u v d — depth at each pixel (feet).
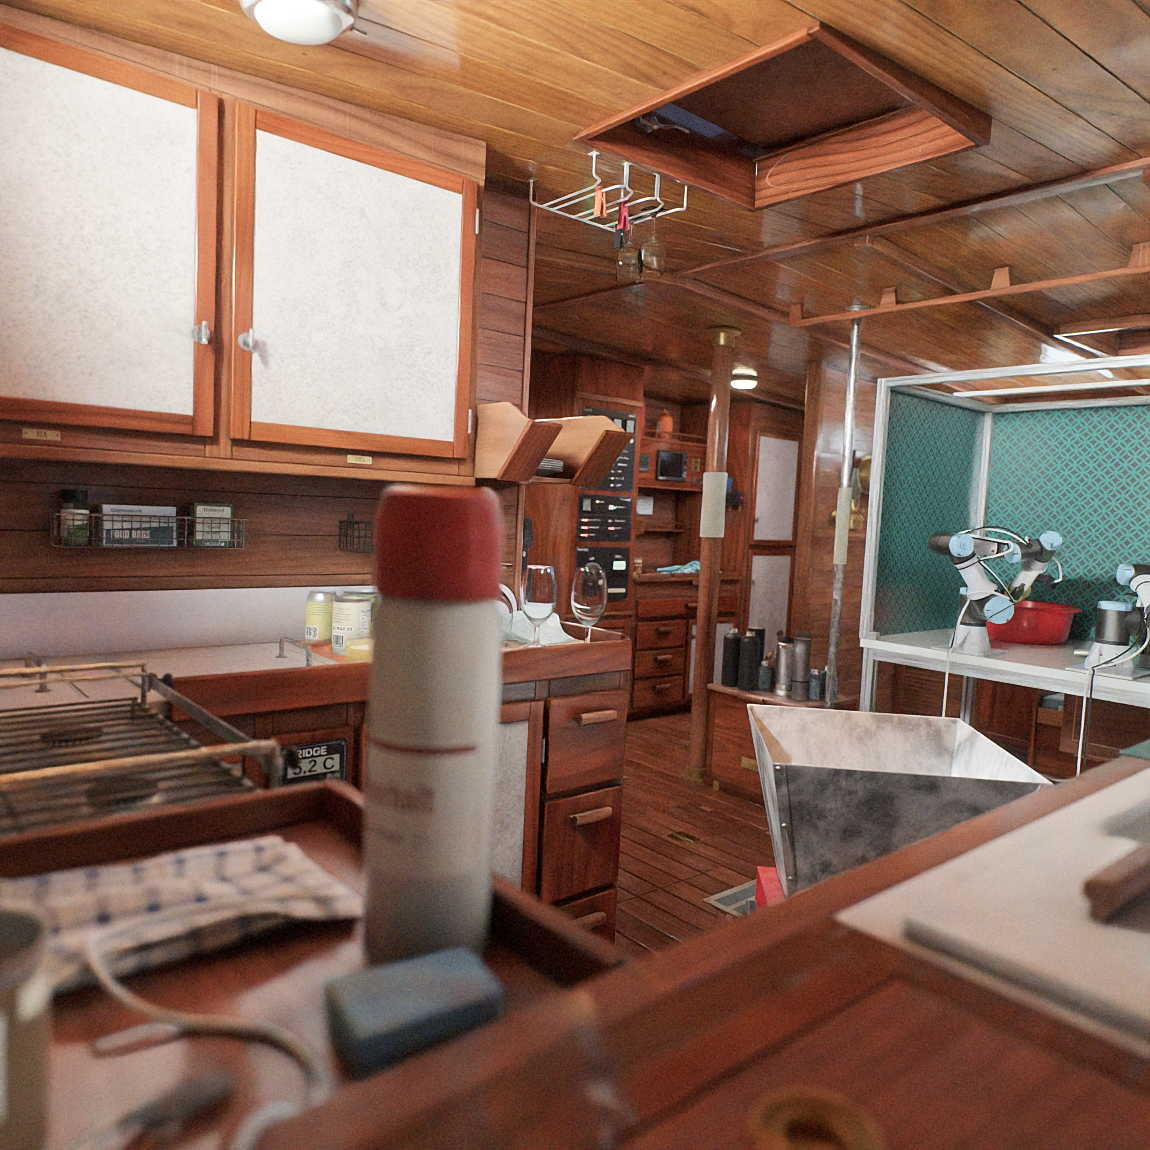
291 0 4.155
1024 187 7.366
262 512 6.148
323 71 5.144
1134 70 5.205
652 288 11.245
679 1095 1.407
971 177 7.107
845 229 8.629
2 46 4.340
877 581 10.483
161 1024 1.717
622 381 15.966
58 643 5.358
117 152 4.718
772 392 17.713
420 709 1.862
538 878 6.098
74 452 4.722
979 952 1.849
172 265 4.945
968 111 5.682
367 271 5.707
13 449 4.541
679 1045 1.540
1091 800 3.066
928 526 11.168
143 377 4.900
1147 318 10.511
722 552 19.066
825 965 1.841
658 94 5.490
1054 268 9.272
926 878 2.320
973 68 5.163
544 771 6.022
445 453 6.194
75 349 4.673
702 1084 1.437
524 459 6.171
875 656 10.239
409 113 5.756
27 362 4.538
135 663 4.144
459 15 4.521
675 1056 1.508
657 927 8.596
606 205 7.065
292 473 5.517
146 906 2.109
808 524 14.694
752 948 1.900
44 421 4.598
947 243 8.819
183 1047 1.650
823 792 5.300
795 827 5.458
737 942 1.919
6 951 1.403
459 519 1.848
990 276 9.691
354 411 5.736
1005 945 1.848
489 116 5.815
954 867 2.404
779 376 16.072
